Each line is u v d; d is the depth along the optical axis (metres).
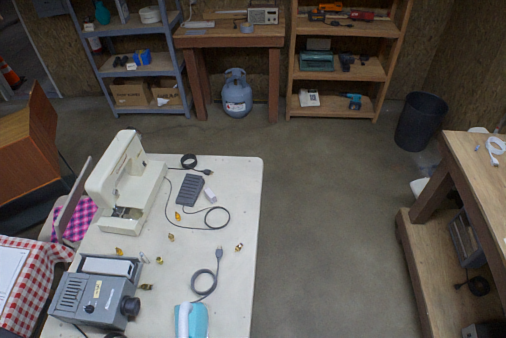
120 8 2.216
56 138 2.796
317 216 2.041
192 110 2.998
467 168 1.119
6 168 1.602
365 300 1.625
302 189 2.214
